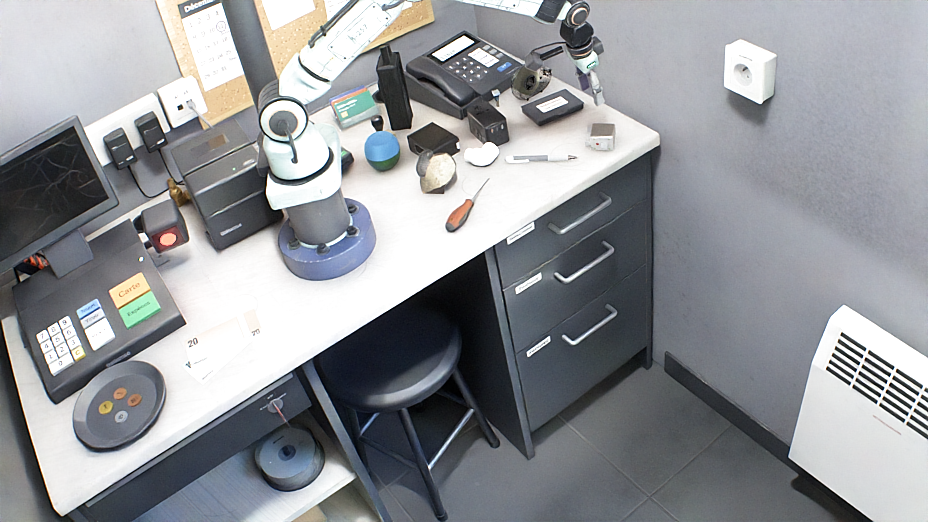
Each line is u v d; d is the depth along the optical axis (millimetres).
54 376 1106
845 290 1377
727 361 1802
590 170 1467
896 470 1351
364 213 1342
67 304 1188
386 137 1481
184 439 1097
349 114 1629
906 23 1010
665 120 1539
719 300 1705
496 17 1825
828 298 1424
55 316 1171
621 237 1662
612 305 1770
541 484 1815
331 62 1112
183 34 1399
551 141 1544
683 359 1955
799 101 1242
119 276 1236
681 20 1358
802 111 1248
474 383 1882
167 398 1113
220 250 1365
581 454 1872
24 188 1133
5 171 1105
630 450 1872
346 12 1092
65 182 1178
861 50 1094
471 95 1622
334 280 1289
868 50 1085
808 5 1128
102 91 1343
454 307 1697
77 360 1128
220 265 1335
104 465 1018
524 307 1550
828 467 1519
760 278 1555
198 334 1210
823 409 1440
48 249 1193
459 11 1860
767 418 1788
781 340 1601
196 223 1430
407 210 1414
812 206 1340
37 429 1067
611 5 1484
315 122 1663
